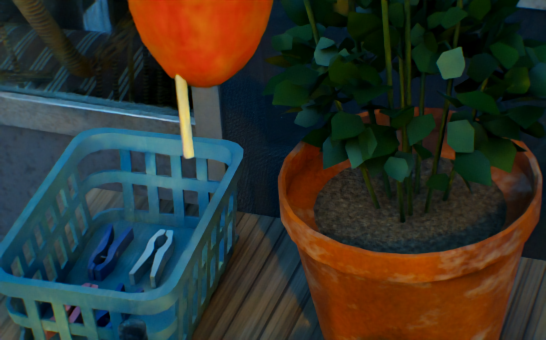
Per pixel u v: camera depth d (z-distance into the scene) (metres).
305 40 1.038
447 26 0.917
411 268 0.947
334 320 1.024
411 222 1.015
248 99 1.496
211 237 1.222
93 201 1.281
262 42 1.458
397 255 0.945
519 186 1.037
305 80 0.958
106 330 1.062
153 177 1.221
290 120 1.493
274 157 1.525
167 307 1.041
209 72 0.394
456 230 1.004
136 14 0.384
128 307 1.036
